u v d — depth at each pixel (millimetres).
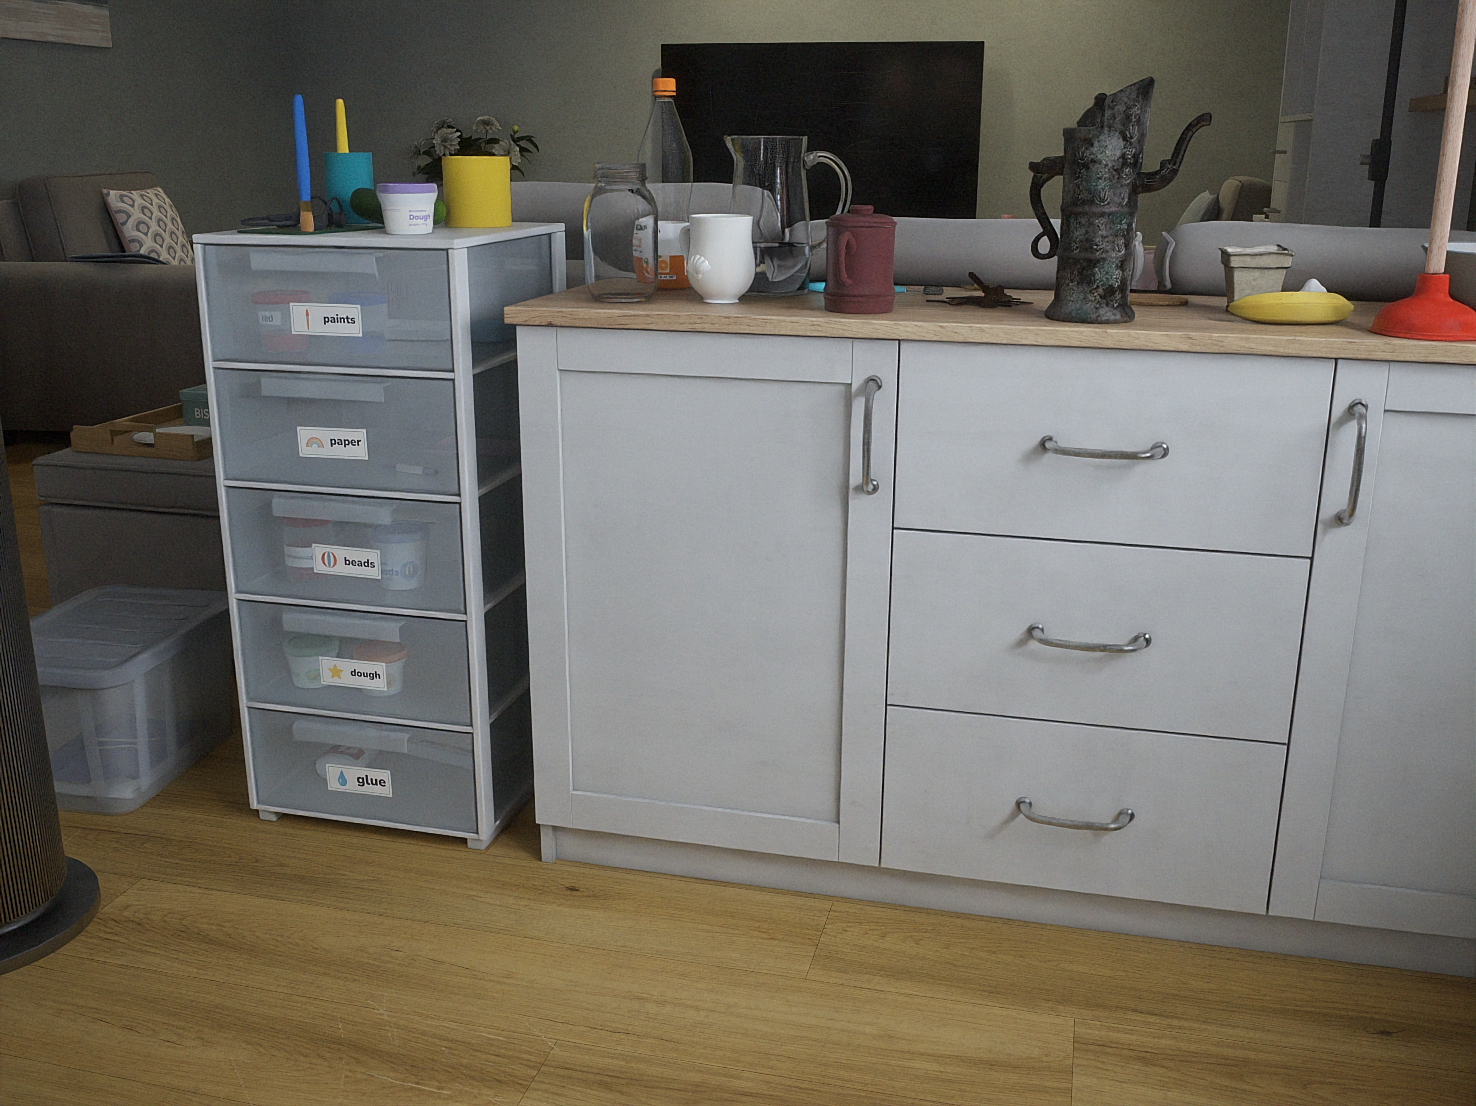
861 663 1780
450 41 6535
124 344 4471
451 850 2034
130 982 1704
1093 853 1774
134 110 5676
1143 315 1714
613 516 1818
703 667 1845
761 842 1886
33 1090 1506
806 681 1814
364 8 6593
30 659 1751
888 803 1824
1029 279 2020
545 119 6527
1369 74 3366
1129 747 1724
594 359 1757
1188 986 1714
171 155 5929
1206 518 1626
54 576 2668
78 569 2648
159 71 5808
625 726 1897
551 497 1823
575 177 6567
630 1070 1554
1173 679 1688
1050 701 1733
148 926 1827
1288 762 1681
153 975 1720
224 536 1984
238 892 1913
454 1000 1678
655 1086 1528
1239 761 1695
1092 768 1743
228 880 1944
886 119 6087
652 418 1768
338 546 1943
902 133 6087
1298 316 1625
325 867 1982
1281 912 1734
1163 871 1757
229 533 1985
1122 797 1744
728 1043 1602
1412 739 1645
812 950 1789
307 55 6725
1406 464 1564
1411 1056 1579
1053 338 1602
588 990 1701
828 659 1799
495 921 1850
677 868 1966
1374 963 1756
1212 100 5813
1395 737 1649
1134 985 1716
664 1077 1543
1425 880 1687
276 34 6612
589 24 6357
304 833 2079
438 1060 1567
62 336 4482
